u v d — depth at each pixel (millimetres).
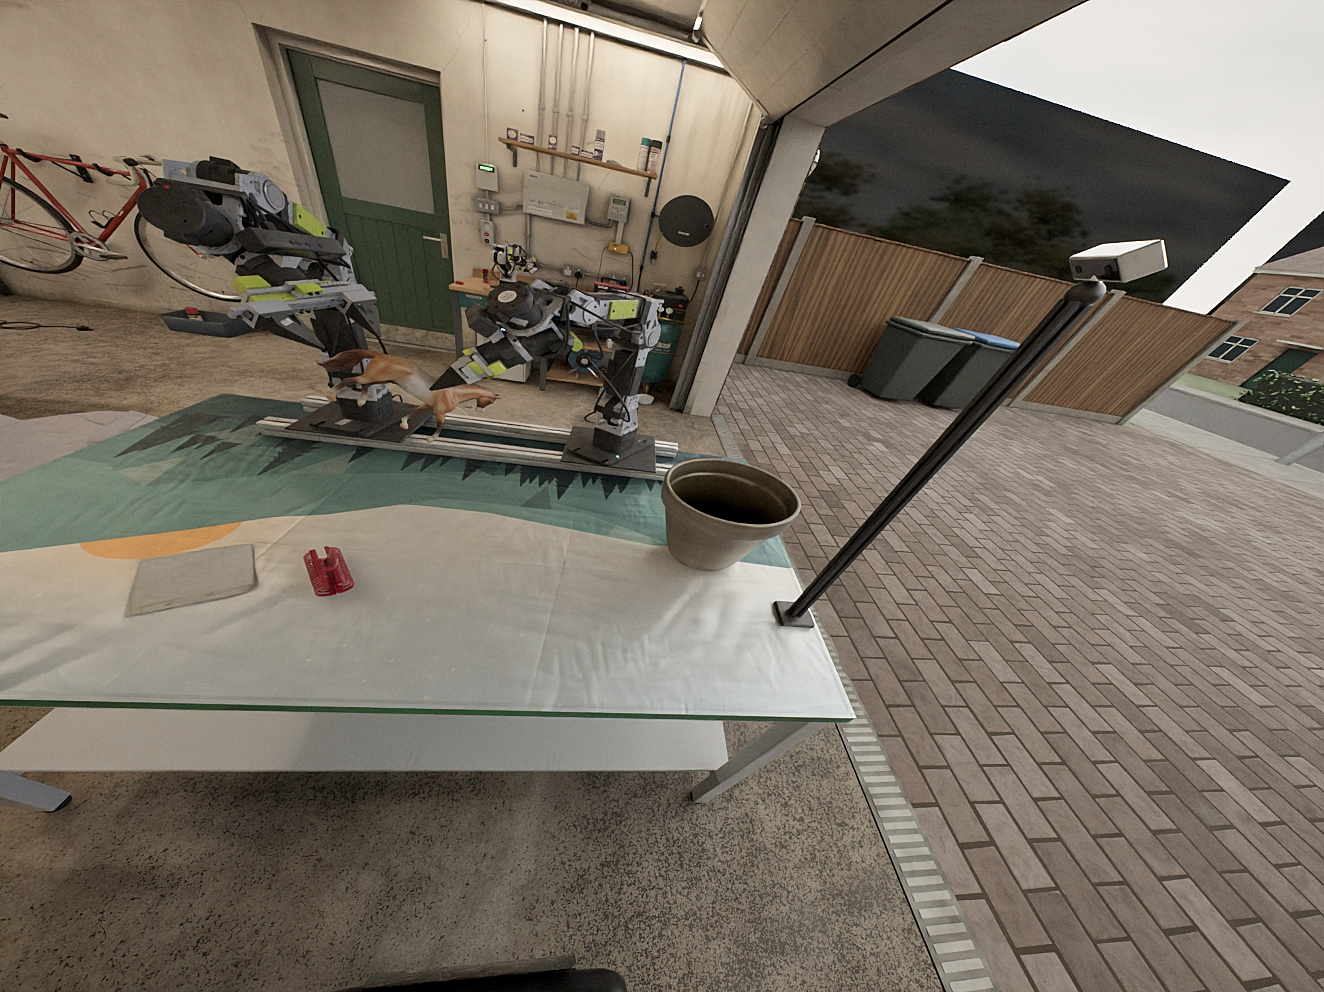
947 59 1324
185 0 2151
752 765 837
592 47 2347
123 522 690
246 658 544
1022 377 441
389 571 704
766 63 1767
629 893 920
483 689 566
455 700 547
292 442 964
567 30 2310
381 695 536
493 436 1159
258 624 586
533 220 2918
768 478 862
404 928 818
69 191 2646
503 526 852
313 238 591
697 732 1047
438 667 580
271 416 1041
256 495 799
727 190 2871
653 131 2630
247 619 589
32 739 804
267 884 834
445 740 930
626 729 1022
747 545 750
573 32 2317
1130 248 343
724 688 633
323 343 866
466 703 547
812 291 4691
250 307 552
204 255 2718
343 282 656
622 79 2459
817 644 739
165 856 841
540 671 603
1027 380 5713
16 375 2167
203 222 502
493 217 2890
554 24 2292
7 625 526
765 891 965
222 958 750
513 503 922
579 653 639
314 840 900
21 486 715
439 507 866
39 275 2952
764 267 2698
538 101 2500
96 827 858
